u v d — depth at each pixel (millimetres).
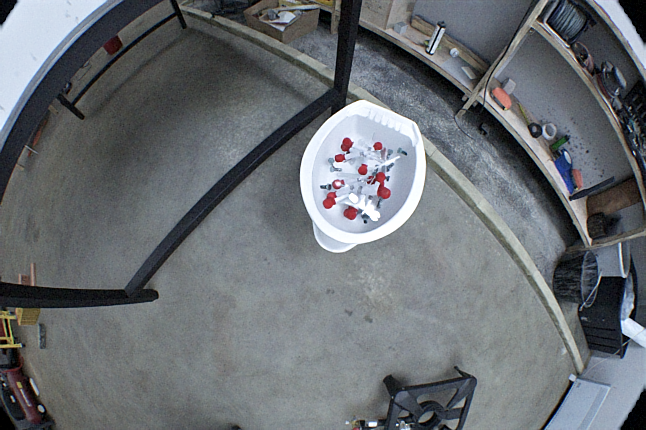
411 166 622
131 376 735
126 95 1172
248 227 945
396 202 632
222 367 794
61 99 822
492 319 844
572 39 277
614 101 253
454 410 623
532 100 805
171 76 1191
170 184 991
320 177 671
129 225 936
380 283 896
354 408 756
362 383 788
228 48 1245
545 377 711
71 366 675
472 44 870
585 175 715
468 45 890
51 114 1234
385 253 926
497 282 889
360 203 614
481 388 749
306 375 798
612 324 419
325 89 1132
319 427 728
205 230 939
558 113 695
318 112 853
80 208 954
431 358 810
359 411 751
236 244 927
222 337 829
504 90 862
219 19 1271
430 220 962
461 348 816
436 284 893
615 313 405
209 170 1008
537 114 833
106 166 1023
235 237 934
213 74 1175
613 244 494
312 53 1183
